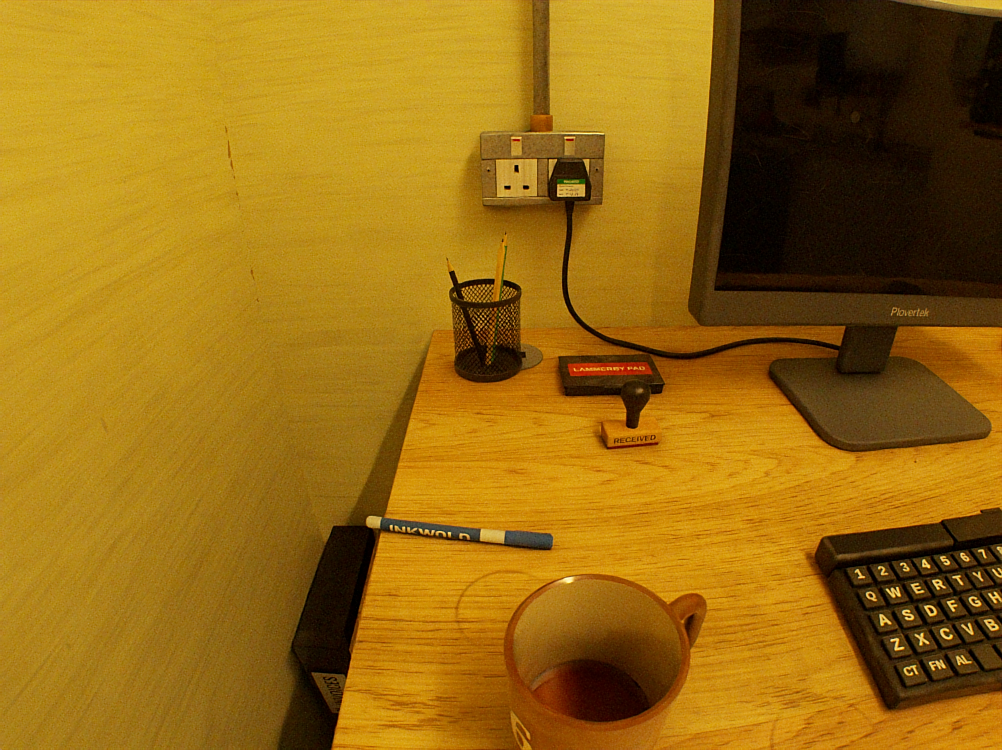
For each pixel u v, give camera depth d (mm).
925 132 409
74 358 368
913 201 441
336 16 553
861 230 457
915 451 472
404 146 633
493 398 583
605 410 558
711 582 356
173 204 507
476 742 261
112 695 365
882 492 424
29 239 315
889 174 430
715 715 267
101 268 400
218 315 612
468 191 662
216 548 580
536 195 626
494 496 444
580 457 489
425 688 291
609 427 499
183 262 532
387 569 374
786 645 304
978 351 671
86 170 371
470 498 442
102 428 400
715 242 466
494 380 612
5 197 291
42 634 305
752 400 569
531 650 258
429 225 682
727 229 458
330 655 704
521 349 683
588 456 490
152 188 468
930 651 265
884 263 473
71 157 351
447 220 680
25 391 314
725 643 311
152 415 476
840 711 257
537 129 599
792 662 292
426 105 610
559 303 739
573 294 733
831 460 469
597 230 690
